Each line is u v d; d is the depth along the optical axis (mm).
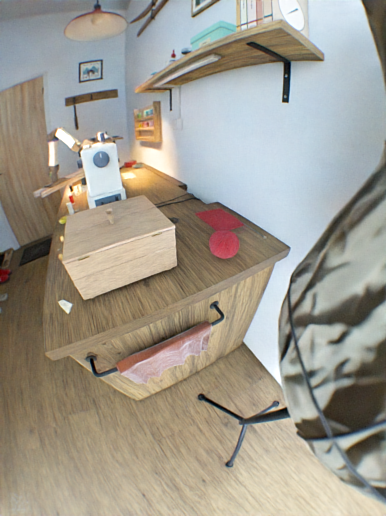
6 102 816
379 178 84
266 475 438
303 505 236
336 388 81
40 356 878
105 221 430
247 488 391
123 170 1433
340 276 104
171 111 918
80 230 399
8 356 797
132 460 515
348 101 239
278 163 508
